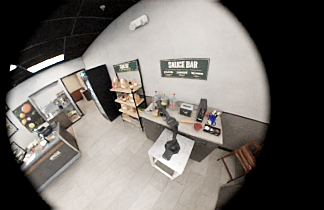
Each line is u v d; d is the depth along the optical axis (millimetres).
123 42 1336
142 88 1722
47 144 1169
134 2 704
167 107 1444
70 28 822
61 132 1642
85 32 1181
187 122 1023
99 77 2065
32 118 1865
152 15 765
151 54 1177
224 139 1051
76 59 2833
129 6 783
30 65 1021
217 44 559
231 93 709
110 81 2379
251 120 597
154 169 1318
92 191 1056
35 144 1133
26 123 1667
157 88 1517
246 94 562
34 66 1185
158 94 1587
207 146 823
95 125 2861
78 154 1766
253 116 561
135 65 1473
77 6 467
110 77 2373
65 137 1680
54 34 727
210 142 763
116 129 2477
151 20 822
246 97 574
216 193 631
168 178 1119
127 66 1618
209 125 835
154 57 1179
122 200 923
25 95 1562
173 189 943
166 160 782
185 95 1216
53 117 2453
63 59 2119
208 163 1086
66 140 1614
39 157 960
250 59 377
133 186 1117
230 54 517
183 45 817
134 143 1928
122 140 2076
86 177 1305
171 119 734
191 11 500
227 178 719
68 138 1829
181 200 763
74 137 2483
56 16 436
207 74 817
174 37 819
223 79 712
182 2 477
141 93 1899
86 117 3521
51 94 2552
